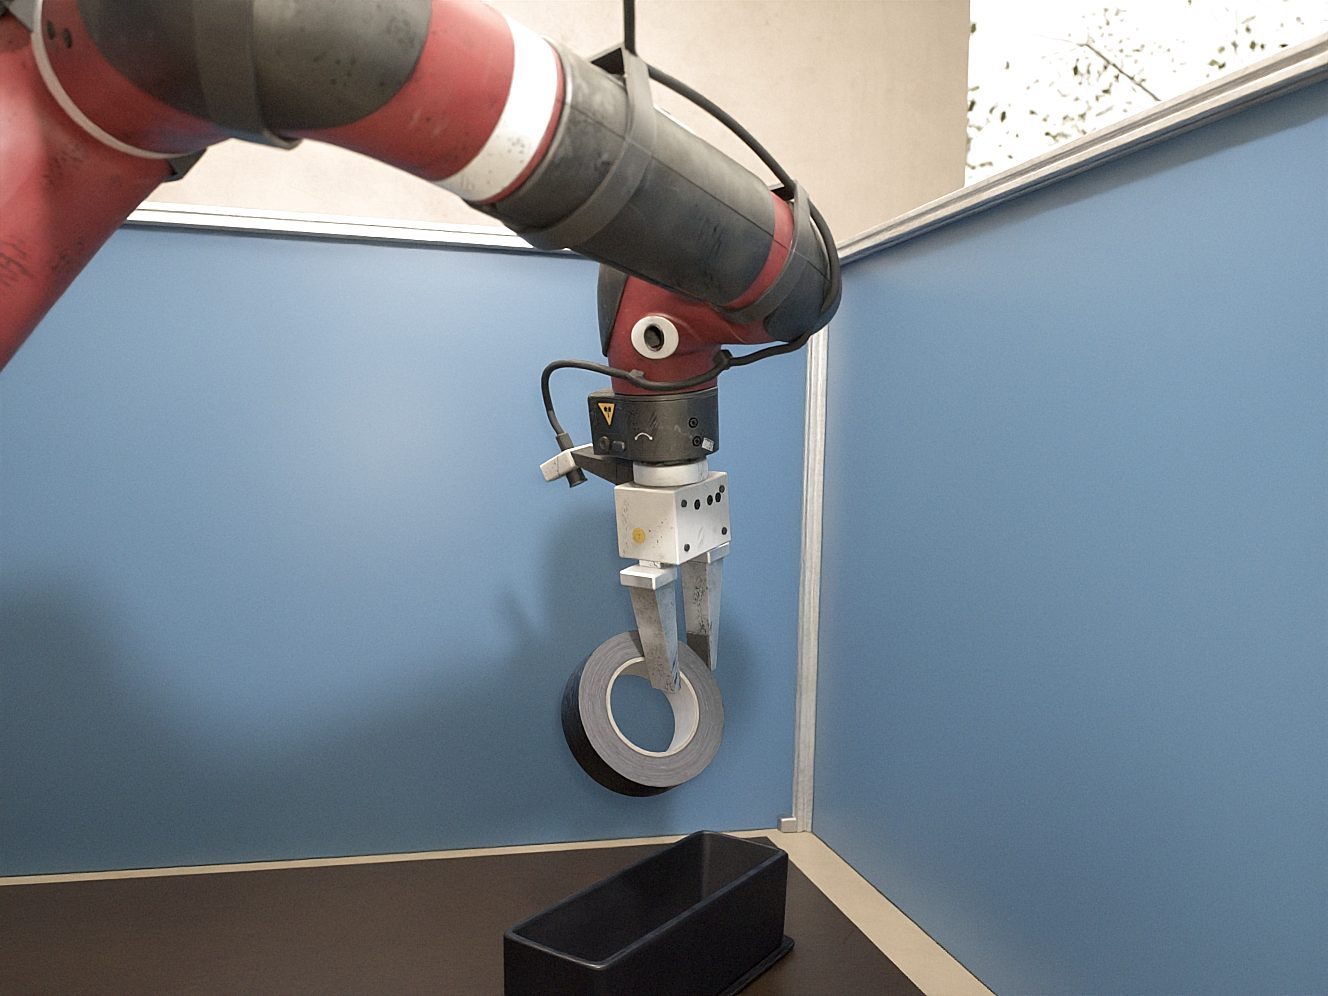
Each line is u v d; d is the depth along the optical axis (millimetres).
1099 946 808
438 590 1234
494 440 1242
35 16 496
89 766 1150
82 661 1143
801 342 747
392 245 1202
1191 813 719
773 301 682
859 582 1224
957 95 1469
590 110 530
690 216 597
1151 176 765
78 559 1137
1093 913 816
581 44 1323
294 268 1177
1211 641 705
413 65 458
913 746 1096
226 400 1167
